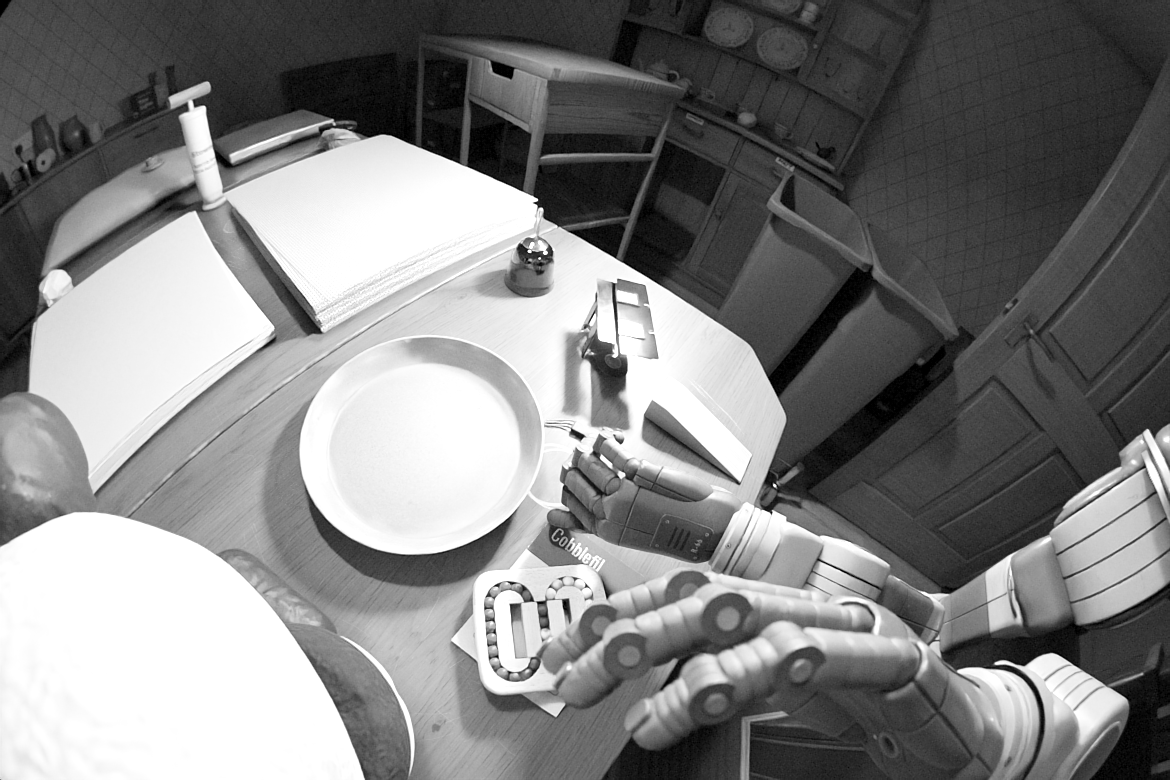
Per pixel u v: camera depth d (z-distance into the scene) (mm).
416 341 413
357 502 313
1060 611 134
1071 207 817
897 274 1024
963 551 1089
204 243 426
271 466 310
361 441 348
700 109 1381
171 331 324
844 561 225
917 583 1233
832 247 719
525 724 245
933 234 1411
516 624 291
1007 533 916
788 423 1108
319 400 340
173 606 57
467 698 247
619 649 89
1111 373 466
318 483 302
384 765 138
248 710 55
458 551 319
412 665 251
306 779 56
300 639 165
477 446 378
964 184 1173
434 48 1064
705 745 614
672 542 278
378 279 448
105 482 219
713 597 92
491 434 390
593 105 900
